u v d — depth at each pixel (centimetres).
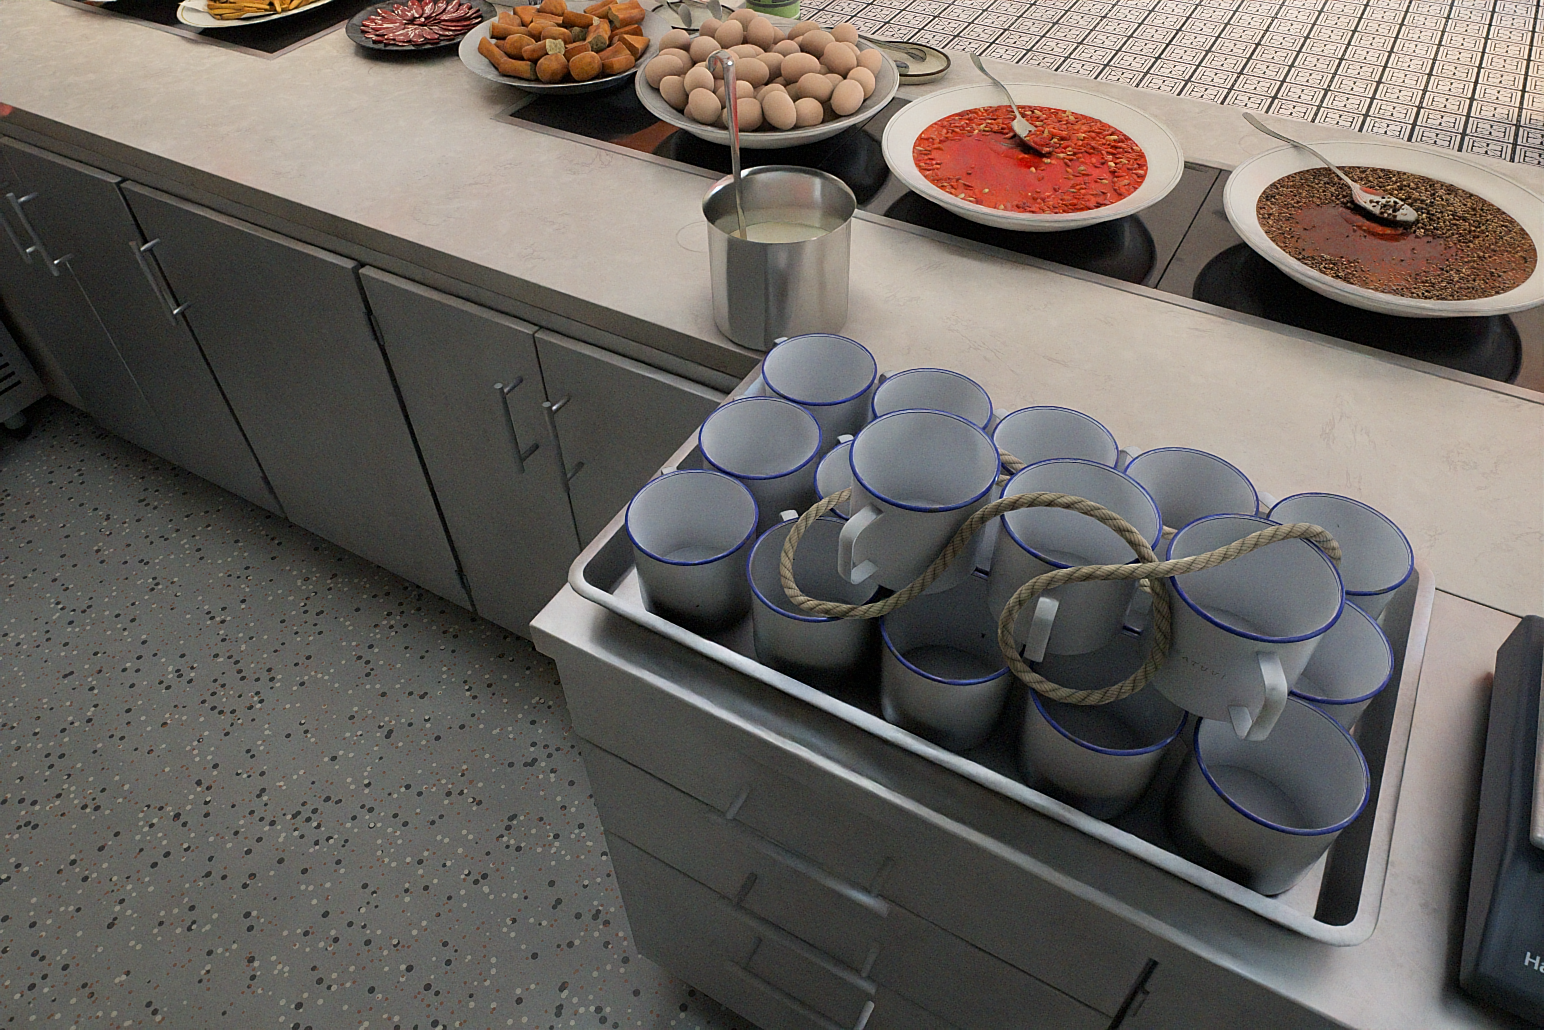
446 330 146.2
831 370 109.3
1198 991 78.4
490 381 148.8
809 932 110.9
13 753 189.5
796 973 121.1
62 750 189.8
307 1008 157.3
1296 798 79.2
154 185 165.8
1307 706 74.3
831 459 94.4
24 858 175.1
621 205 146.1
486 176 152.7
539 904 167.9
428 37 184.2
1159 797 80.6
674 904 127.6
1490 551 98.0
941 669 88.8
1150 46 402.4
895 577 80.9
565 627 93.6
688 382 128.8
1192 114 162.7
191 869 173.2
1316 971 71.4
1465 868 76.3
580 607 95.2
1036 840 78.5
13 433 250.6
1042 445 100.9
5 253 208.4
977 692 77.5
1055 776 76.9
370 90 174.4
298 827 178.2
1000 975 93.9
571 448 149.1
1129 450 95.5
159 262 177.2
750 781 94.7
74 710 195.8
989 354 120.6
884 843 89.1
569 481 155.1
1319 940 68.5
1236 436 109.9
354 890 170.1
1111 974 83.5
